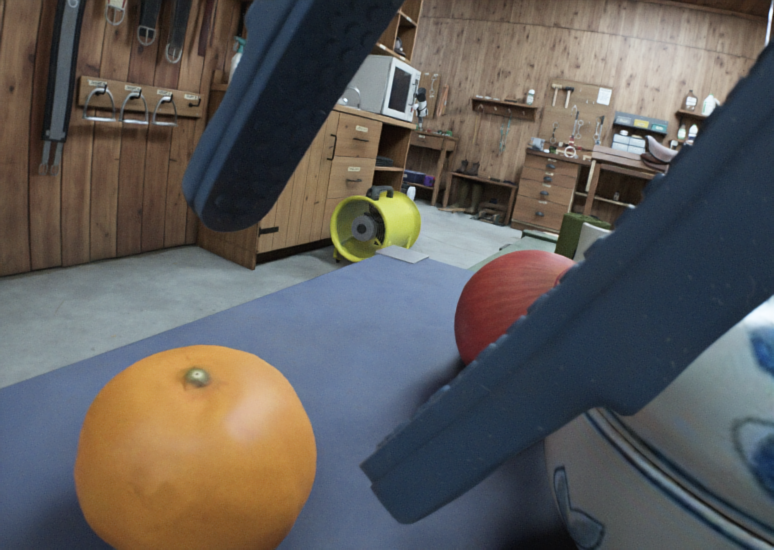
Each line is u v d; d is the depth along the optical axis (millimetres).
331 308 258
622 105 4398
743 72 3761
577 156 4427
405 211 2354
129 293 1436
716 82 3908
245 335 204
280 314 236
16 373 852
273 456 80
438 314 280
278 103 67
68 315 1178
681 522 56
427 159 5530
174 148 1861
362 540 103
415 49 5436
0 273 1256
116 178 1629
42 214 1369
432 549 104
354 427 153
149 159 1755
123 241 1728
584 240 730
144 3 1453
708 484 53
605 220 4621
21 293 1214
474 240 3580
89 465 67
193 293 1568
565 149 4205
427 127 5483
